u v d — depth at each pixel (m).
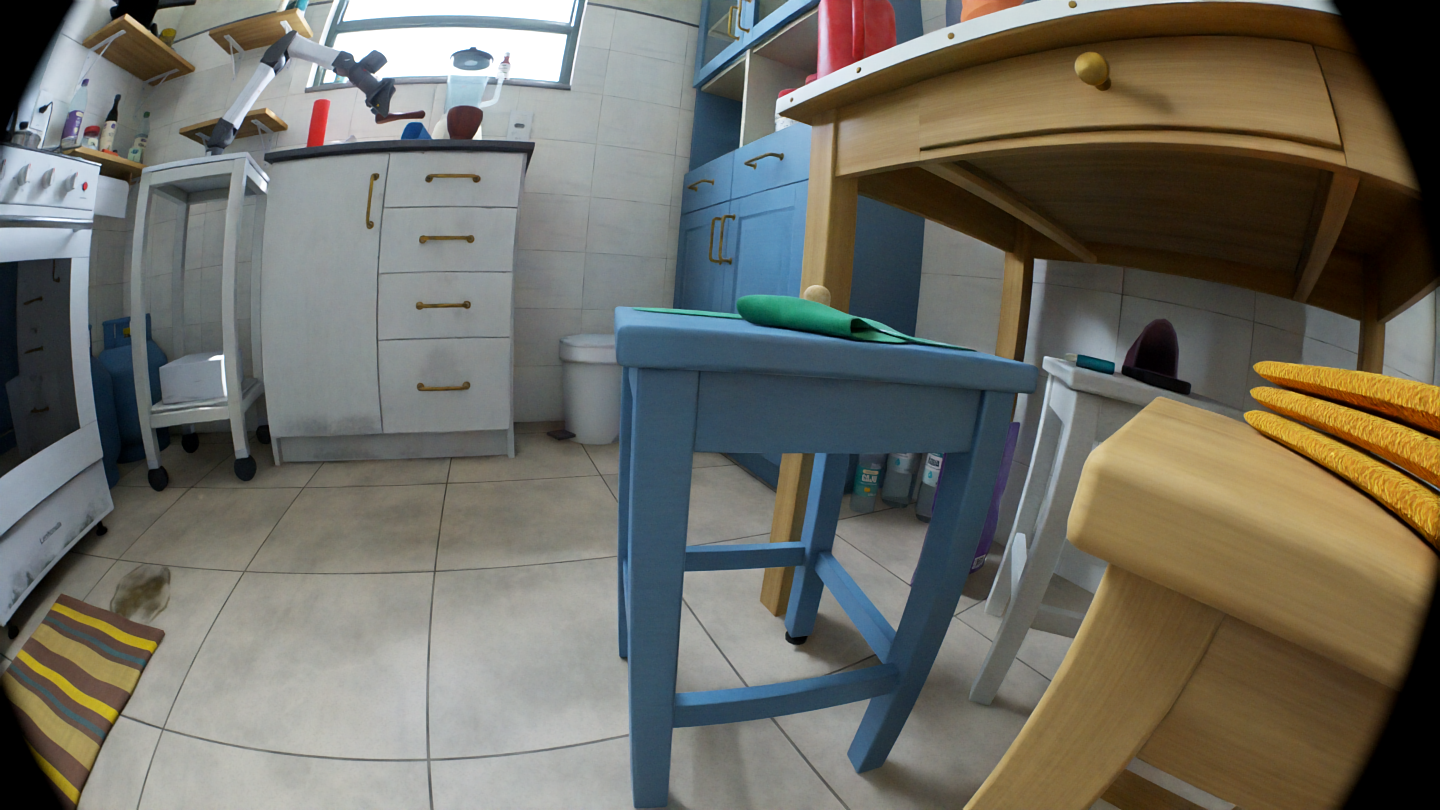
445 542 0.802
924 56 0.345
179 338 0.799
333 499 0.867
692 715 0.335
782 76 1.238
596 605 0.696
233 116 0.641
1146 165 0.262
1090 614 0.075
